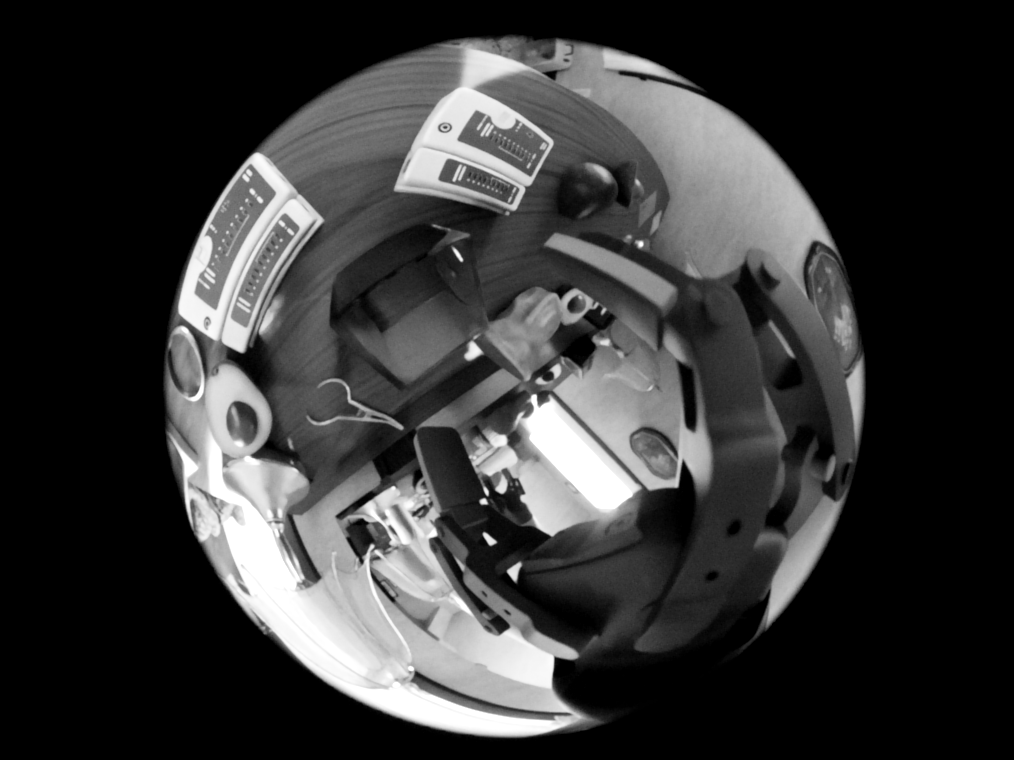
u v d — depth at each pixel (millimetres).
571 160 101
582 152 91
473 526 59
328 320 97
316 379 114
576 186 116
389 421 235
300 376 96
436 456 72
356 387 162
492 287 210
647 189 189
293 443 112
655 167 127
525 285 245
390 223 83
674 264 437
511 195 102
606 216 216
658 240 425
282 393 83
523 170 83
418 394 254
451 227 119
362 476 266
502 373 410
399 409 243
